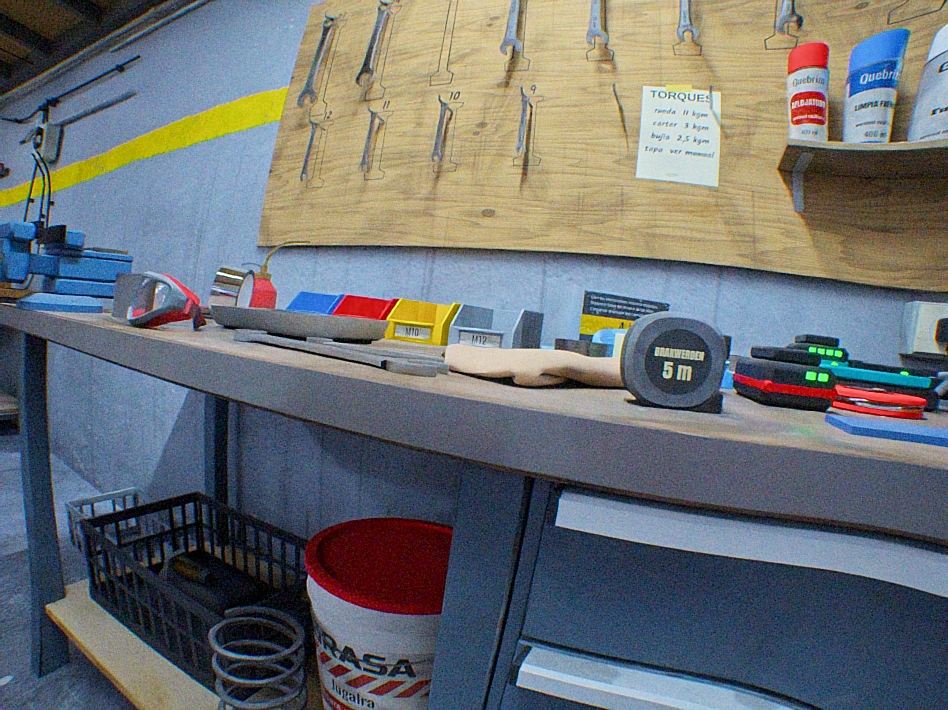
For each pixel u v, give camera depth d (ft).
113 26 5.798
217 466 4.162
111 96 5.866
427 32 3.334
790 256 2.361
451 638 1.148
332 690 2.143
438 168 3.309
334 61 3.735
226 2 4.635
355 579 2.111
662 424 0.826
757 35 2.322
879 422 0.914
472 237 3.210
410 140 3.404
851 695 0.720
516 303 3.166
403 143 3.430
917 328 1.975
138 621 2.721
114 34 5.651
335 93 3.719
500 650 1.090
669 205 2.663
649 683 0.854
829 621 0.736
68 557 4.092
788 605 0.773
